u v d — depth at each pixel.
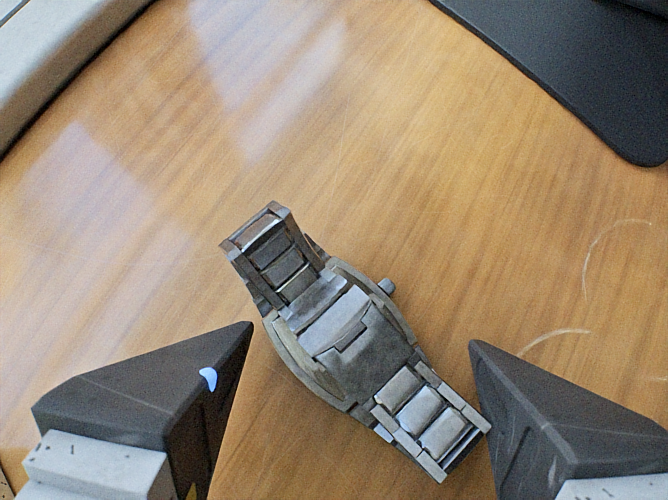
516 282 0.131
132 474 0.054
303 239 0.110
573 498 0.053
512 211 0.139
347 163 0.144
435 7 0.173
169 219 0.136
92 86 0.156
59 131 0.149
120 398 0.065
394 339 0.102
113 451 0.057
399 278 0.131
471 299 0.129
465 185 0.142
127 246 0.133
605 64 0.160
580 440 0.060
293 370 0.112
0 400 0.115
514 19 0.167
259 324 0.125
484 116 0.152
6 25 0.145
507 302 0.128
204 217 0.137
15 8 0.149
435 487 0.110
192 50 0.162
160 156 0.145
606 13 0.173
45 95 0.150
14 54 0.138
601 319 0.127
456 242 0.135
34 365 0.119
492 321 0.126
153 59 0.161
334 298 0.109
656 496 0.052
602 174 0.145
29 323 0.124
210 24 0.167
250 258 0.101
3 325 0.123
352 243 0.134
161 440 0.058
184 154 0.145
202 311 0.126
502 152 0.147
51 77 0.148
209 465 0.082
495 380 0.092
